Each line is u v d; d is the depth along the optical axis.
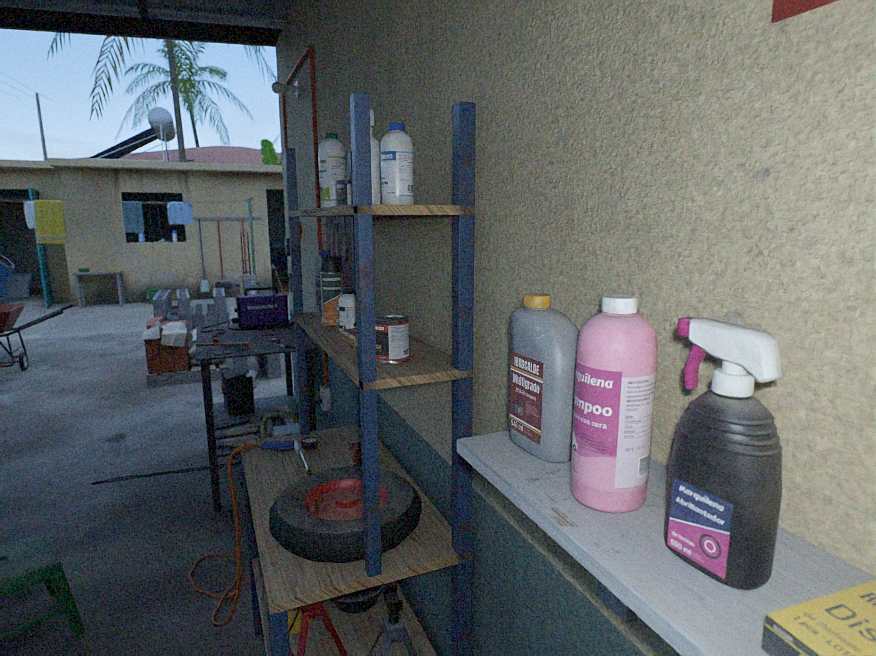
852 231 0.501
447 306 1.358
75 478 3.294
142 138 11.299
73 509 2.942
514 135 1.013
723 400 0.481
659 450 0.742
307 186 2.941
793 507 0.574
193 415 4.345
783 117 0.551
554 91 0.892
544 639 1.051
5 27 3.008
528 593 1.093
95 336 7.285
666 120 0.687
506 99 1.029
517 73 0.988
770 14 0.555
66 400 4.713
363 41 1.819
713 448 0.481
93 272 9.522
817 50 0.516
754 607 0.465
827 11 0.506
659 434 0.740
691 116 0.652
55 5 3.188
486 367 1.191
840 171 0.506
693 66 0.644
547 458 0.734
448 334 1.366
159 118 10.844
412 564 1.244
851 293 0.506
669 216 0.695
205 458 3.564
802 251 0.544
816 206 0.528
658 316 0.725
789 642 0.397
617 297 0.598
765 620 0.415
